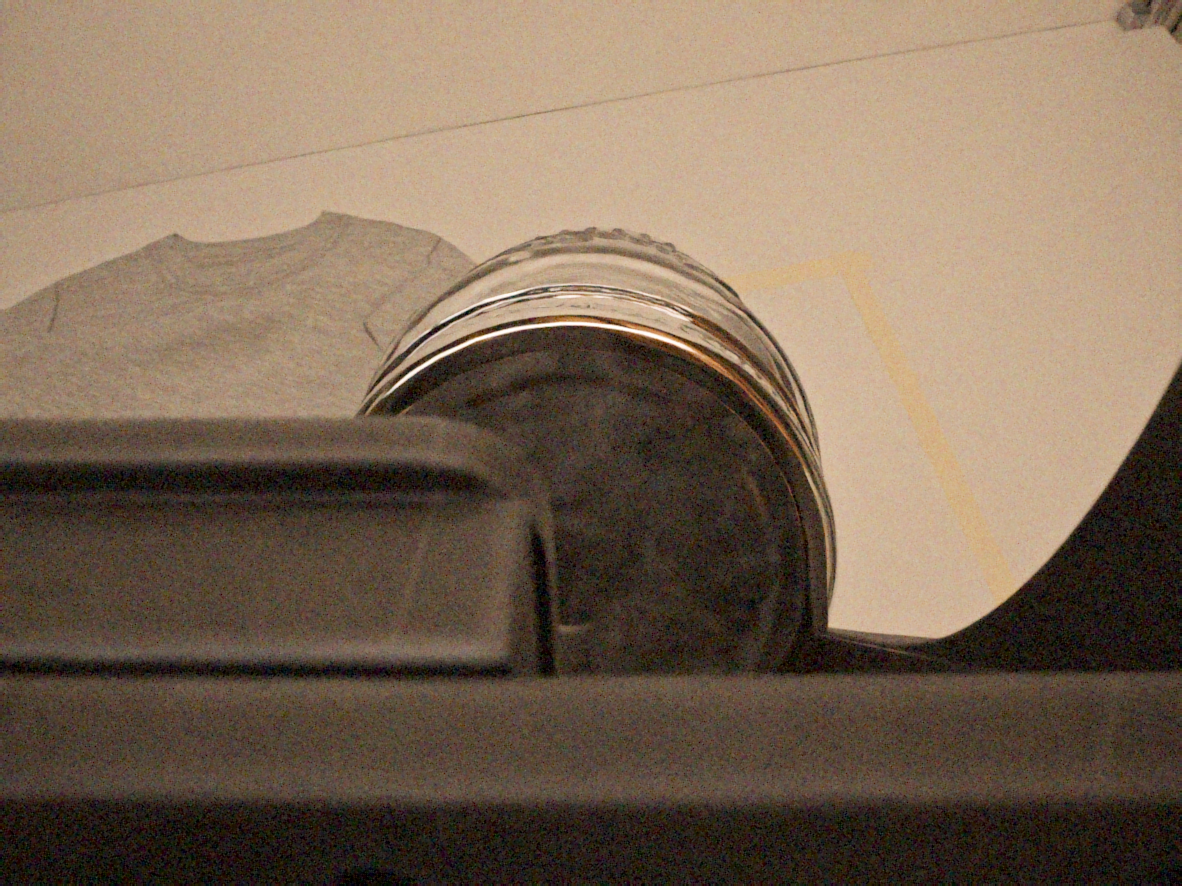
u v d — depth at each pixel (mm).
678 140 719
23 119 642
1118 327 610
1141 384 585
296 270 660
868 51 757
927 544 534
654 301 119
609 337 105
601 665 118
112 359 600
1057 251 646
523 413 109
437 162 716
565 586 115
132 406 603
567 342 105
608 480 111
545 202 689
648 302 119
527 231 674
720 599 115
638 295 119
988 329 613
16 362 617
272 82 663
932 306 624
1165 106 721
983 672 67
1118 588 51
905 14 731
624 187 694
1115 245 647
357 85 681
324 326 628
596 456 110
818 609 114
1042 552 528
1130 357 597
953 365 598
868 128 718
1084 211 665
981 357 601
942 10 735
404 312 622
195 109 668
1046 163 692
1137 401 579
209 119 678
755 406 106
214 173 721
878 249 653
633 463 110
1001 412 578
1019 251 647
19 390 603
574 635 117
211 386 609
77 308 650
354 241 673
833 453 568
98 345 602
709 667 117
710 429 108
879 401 586
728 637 116
